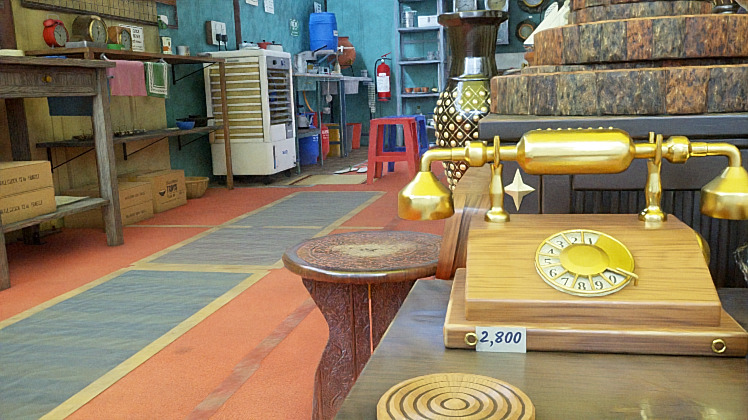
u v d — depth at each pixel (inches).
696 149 20.85
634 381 16.37
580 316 18.37
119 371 60.07
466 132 78.55
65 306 79.94
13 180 92.42
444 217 22.12
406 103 293.45
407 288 43.73
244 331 69.34
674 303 17.90
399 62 278.94
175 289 85.40
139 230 125.14
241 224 127.18
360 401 15.84
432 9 283.95
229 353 63.54
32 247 113.69
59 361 62.99
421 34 286.79
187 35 177.88
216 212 141.68
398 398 14.90
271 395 54.33
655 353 17.84
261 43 214.44
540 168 21.43
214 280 88.94
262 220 130.48
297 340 66.26
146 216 136.92
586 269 18.89
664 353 17.80
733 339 17.41
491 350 18.54
